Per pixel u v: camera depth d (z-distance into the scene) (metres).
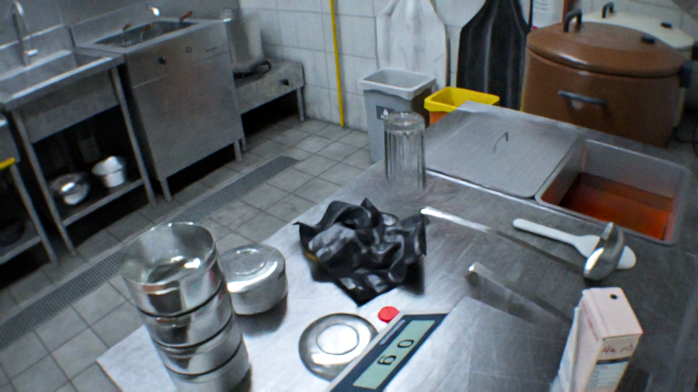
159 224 2.413
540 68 1.202
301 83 3.248
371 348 0.545
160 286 0.441
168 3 2.894
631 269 0.679
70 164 2.425
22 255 2.257
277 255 0.681
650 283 0.648
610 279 0.667
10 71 2.218
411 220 0.744
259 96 2.993
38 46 2.314
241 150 3.059
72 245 2.203
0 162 1.806
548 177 0.960
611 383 0.353
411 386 0.426
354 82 3.003
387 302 0.673
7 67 2.210
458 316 0.494
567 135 1.050
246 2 3.272
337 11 2.816
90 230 2.412
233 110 2.732
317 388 0.559
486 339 0.464
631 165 0.987
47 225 2.485
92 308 1.908
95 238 2.347
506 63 2.270
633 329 0.326
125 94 2.292
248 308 0.645
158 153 2.424
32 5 2.223
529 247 0.721
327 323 0.627
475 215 0.830
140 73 2.202
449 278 0.703
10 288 2.034
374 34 2.731
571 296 0.648
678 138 1.599
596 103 1.073
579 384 0.362
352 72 2.974
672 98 1.095
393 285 0.695
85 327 1.813
